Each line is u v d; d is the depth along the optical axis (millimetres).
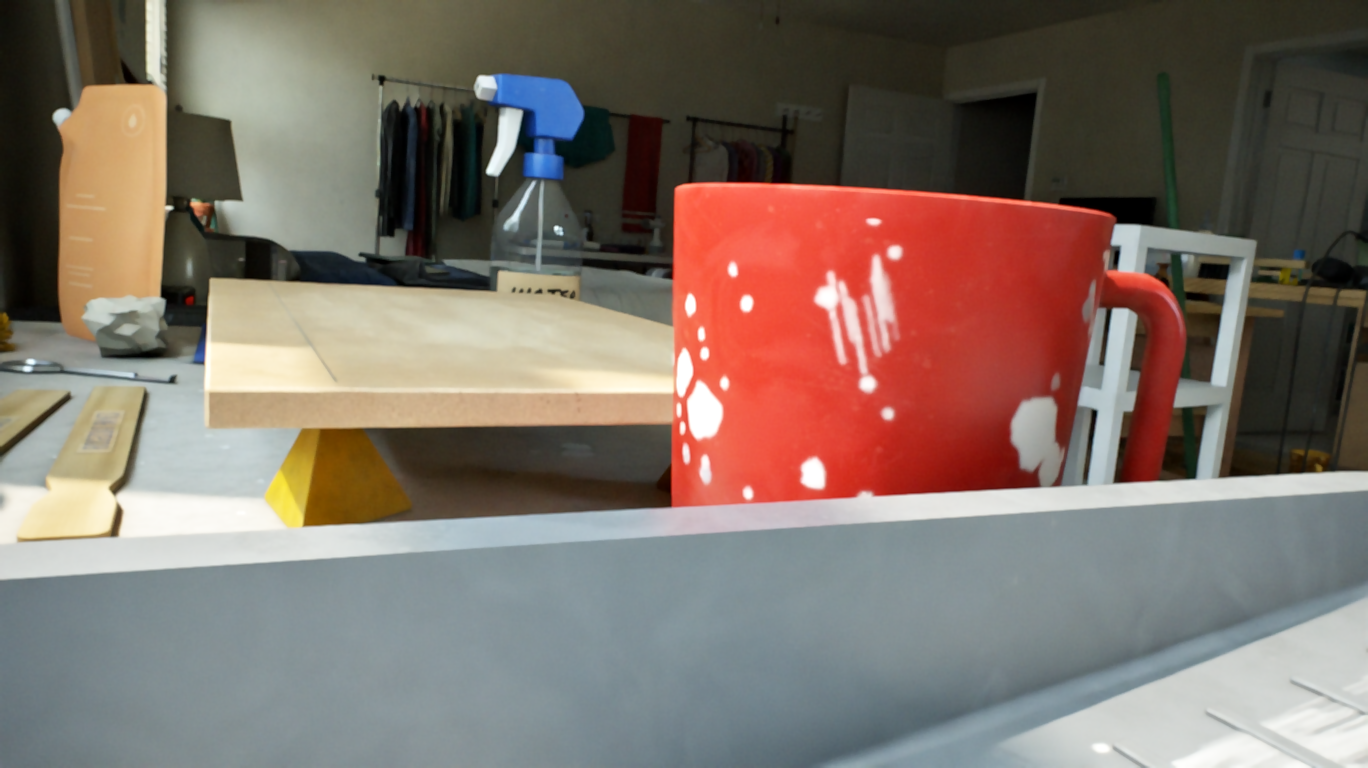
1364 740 178
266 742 140
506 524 161
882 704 182
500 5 6217
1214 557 215
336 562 141
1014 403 239
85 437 465
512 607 152
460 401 327
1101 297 295
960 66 7449
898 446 236
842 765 179
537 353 435
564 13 6385
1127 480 311
